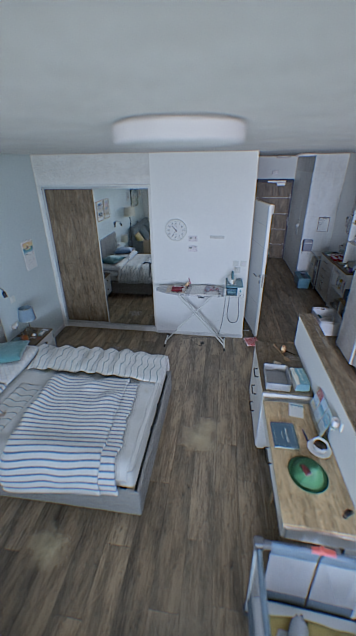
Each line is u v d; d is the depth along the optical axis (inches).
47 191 166.79
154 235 167.27
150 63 16.03
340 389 79.26
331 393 83.02
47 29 12.17
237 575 80.37
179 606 75.27
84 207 167.73
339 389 79.27
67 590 78.43
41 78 18.72
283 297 242.26
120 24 11.69
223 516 93.19
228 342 183.12
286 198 312.09
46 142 71.11
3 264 142.88
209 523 91.46
